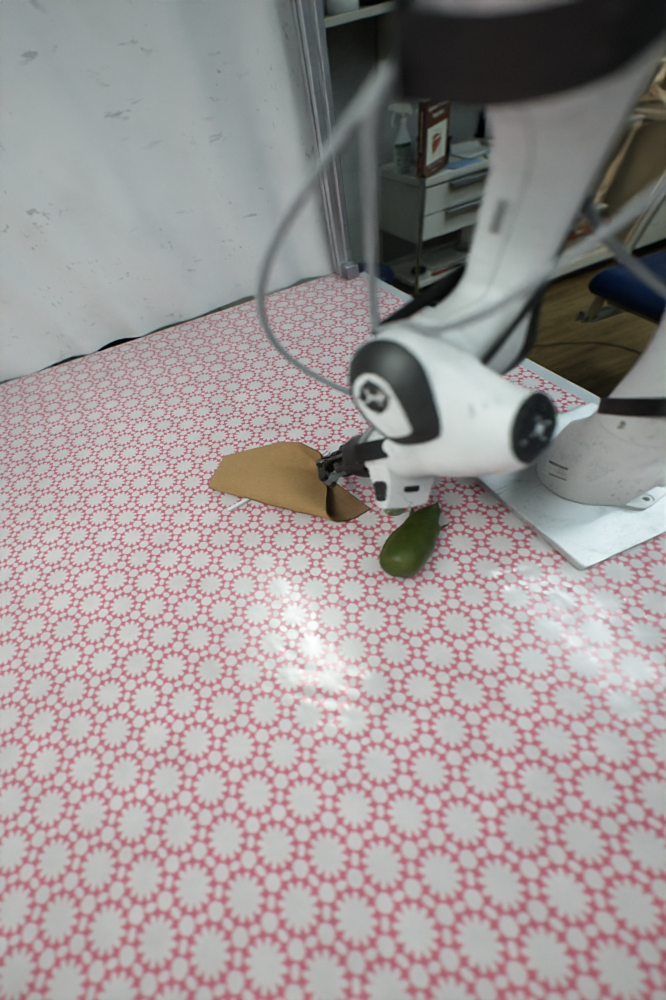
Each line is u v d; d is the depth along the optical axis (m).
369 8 1.102
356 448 0.377
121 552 0.556
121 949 0.315
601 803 0.324
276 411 0.694
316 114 0.672
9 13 0.495
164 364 0.847
